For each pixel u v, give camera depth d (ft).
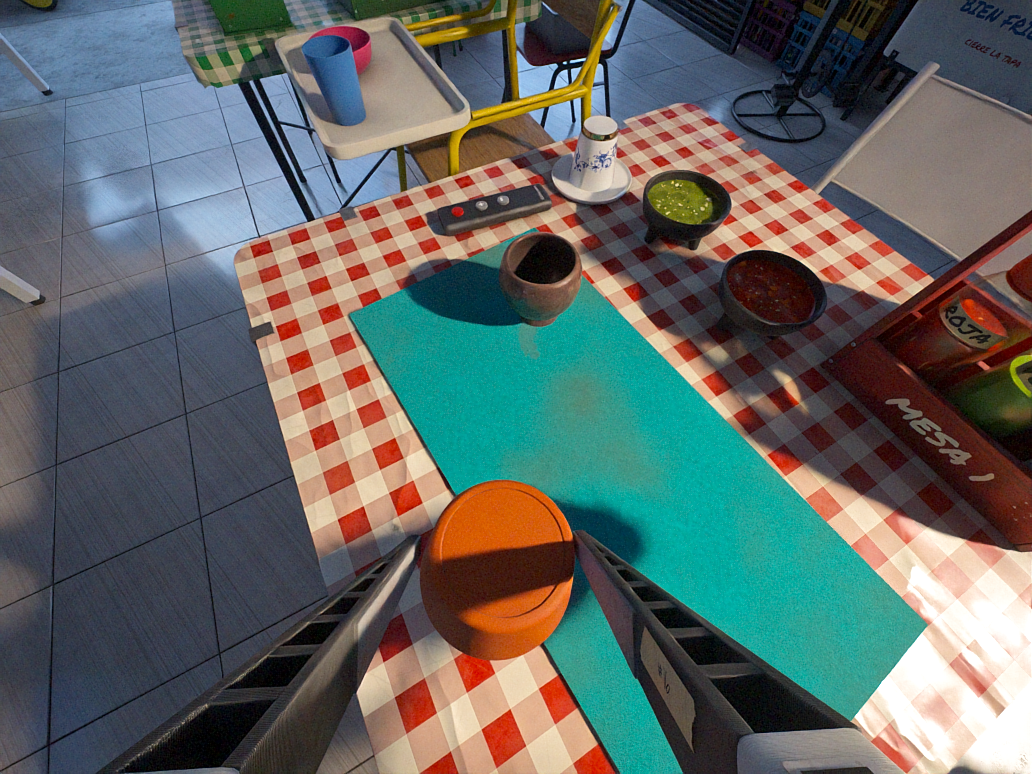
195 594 3.211
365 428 1.344
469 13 2.719
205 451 3.778
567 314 1.575
